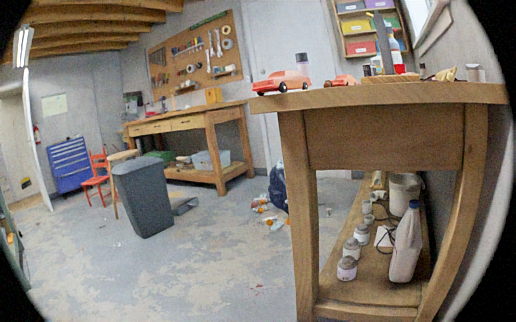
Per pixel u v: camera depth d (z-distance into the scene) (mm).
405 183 1141
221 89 2806
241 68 2551
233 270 1206
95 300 913
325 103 445
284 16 2132
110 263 1299
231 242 1502
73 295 912
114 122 3984
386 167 461
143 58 3528
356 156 495
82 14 1932
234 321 830
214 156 2255
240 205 2076
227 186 2620
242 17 2383
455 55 520
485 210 342
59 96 2989
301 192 583
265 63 2406
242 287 1056
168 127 2551
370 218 1101
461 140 343
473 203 334
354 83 881
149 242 1584
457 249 367
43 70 2644
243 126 2632
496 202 284
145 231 1627
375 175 1602
